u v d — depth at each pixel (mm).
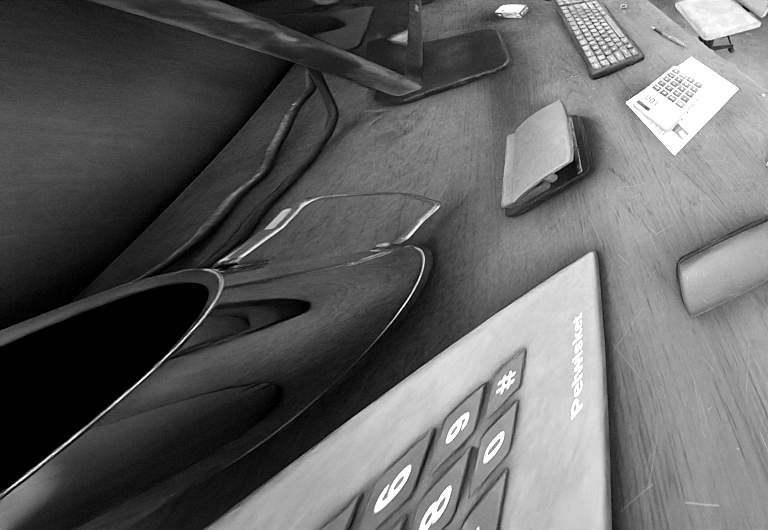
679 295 212
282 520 137
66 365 157
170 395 135
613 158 302
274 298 154
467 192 268
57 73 290
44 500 124
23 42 291
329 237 245
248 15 179
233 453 162
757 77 1455
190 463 149
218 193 277
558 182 263
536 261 226
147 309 160
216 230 255
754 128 349
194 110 325
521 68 425
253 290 151
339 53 207
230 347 143
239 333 145
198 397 140
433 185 274
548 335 178
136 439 132
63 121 277
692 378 185
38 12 307
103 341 159
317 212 260
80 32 313
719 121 356
